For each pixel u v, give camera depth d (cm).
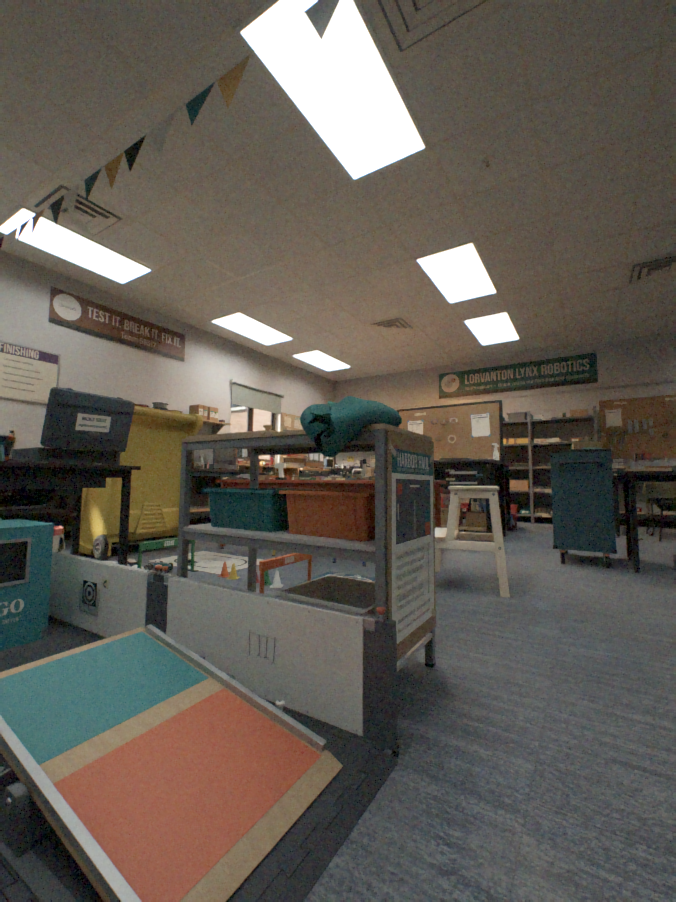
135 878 61.2
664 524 588.2
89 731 86.6
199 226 357.3
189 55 213.4
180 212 338.8
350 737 101.5
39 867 66.4
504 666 143.1
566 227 355.6
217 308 527.9
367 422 115.9
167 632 145.2
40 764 77.2
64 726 86.8
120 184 307.0
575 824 77.2
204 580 262.9
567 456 325.6
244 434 144.0
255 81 227.1
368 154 276.5
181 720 94.1
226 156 279.8
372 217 343.7
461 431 516.2
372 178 299.4
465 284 458.1
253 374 690.2
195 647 136.9
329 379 893.3
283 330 603.9
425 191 312.5
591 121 251.0
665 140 264.6
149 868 62.8
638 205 326.8
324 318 558.3
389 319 558.9
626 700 121.2
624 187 306.9
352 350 694.6
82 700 95.1
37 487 206.1
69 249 393.1
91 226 354.0
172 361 555.3
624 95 234.0
